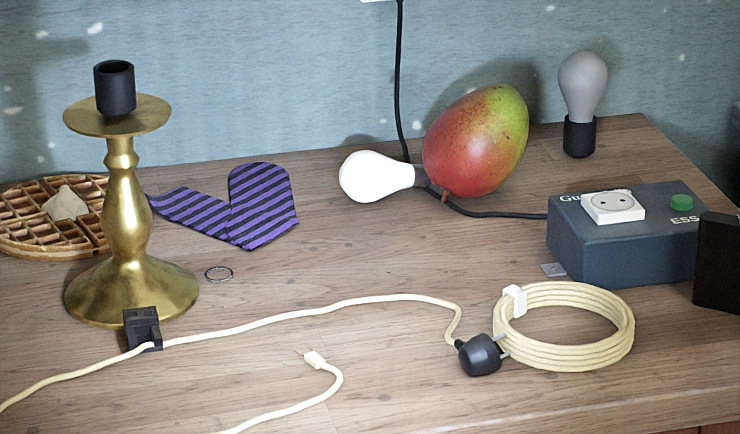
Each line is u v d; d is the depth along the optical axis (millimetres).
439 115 1801
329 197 1835
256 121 1921
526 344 1511
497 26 1943
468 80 1965
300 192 1847
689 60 2028
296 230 1764
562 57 1983
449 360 1529
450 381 1498
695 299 1614
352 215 1795
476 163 1755
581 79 1859
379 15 1899
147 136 1895
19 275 1681
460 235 1751
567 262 1666
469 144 1752
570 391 1482
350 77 1925
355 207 1812
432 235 1752
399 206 1814
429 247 1728
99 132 1510
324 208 1811
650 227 1636
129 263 1606
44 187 1839
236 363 1527
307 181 1872
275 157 1930
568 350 1499
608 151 1938
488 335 1501
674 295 1635
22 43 1810
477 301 1626
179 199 1828
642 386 1489
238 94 1900
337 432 1427
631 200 1662
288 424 1438
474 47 1948
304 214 1798
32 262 1705
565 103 2012
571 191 1844
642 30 1993
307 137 1946
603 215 1636
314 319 1597
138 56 1849
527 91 1992
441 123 1781
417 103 1962
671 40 2010
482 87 1791
